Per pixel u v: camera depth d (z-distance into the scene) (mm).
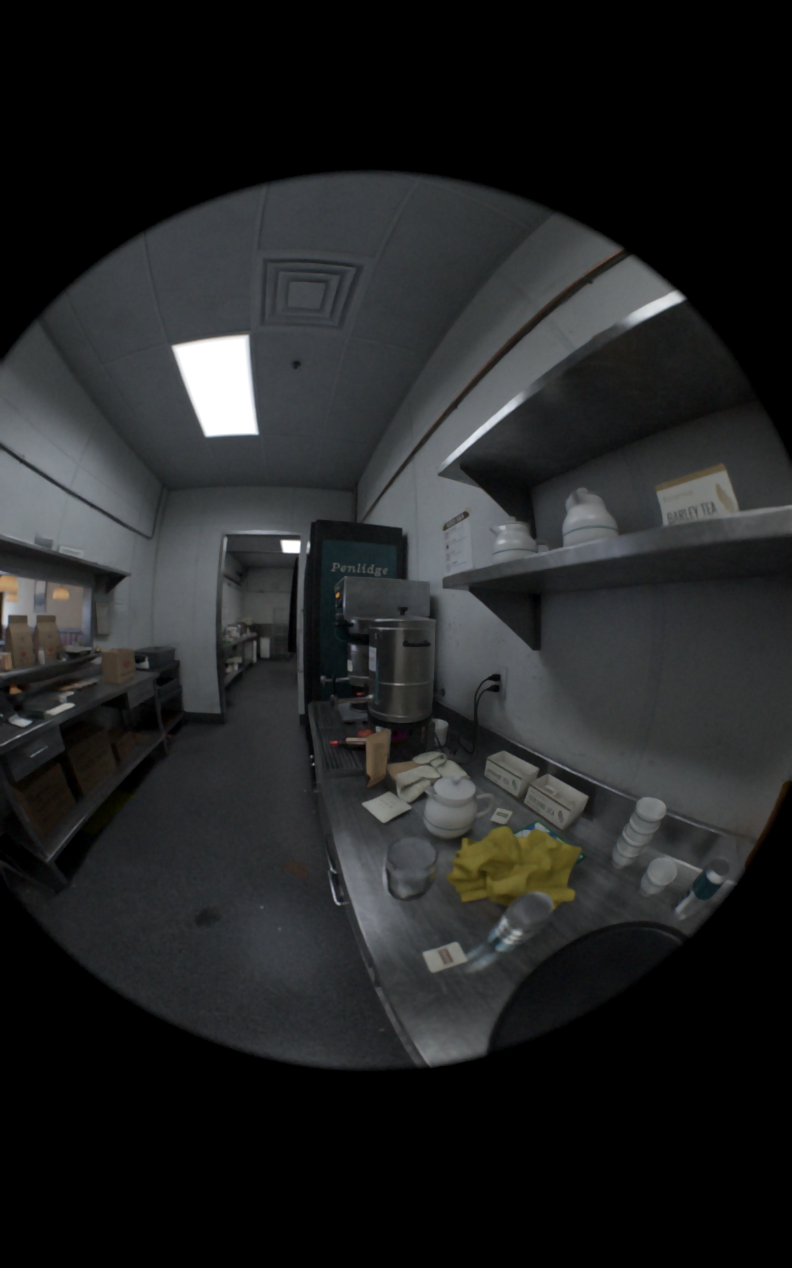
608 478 388
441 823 414
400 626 815
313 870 954
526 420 368
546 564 348
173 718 2334
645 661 340
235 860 908
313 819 1413
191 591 2743
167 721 2255
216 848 956
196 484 2637
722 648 153
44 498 623
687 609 240
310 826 1337
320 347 1026
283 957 362
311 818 1422
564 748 527
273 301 585
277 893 746
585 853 257
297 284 481
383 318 797
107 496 1383
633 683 364
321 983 252
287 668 6835
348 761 756
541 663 652
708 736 150
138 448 1557
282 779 1872
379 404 1647
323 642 1467
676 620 268
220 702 2847
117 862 490
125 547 1867
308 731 1447
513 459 522
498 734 760
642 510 319
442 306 656
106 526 1479
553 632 614
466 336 722
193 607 2752
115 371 573
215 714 2819
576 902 152
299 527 3114
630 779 308
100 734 1021
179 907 443
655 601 317
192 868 736
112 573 1496
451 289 516
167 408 1225
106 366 475
